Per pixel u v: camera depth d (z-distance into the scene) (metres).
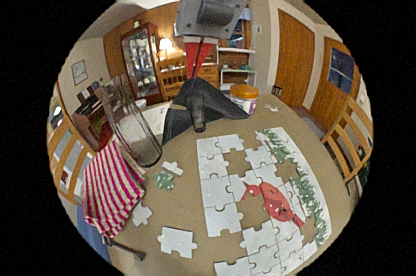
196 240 0.104
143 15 0.650
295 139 0.245
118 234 0.074
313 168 0.166
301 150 0.214
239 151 0.235
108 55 0.996
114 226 0.075
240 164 0.210
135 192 0.145
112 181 0.142
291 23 0.522
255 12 0.744
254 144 0.247
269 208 0.131
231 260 0.070
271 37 0.862
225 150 0.236
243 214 0.134
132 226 0.103
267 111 0.360
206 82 0.204
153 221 0.123
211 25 0.079
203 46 0.123
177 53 1.551
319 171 0.153
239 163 0.212
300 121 0.310
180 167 0.212
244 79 2.111
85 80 0.658
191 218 0.135
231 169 0.203
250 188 0.166
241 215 0.132
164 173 0.198
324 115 1.196
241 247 0.088
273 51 1.040
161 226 0.118
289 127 0.286
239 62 1.813
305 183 0.144
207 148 0.244
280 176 0.175
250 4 0.649
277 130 0.275
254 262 0.057
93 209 0.064
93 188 0.110
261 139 0.253
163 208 0.145
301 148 0.218
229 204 0.149
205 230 0.118
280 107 0.387
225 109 0.253
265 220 0.118
